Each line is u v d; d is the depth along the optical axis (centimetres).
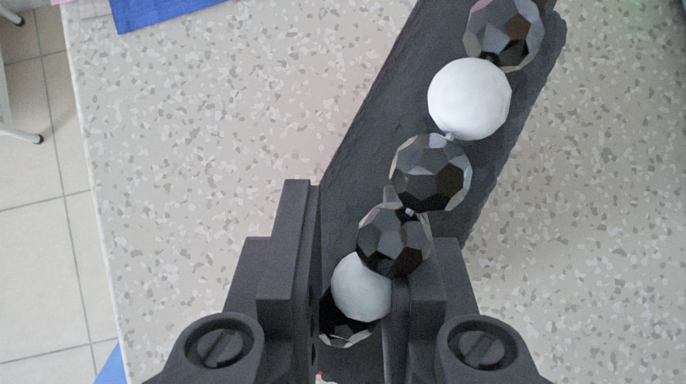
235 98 25.6
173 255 24.9
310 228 9.3
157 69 25.8
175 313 24.7
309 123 25.5
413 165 7.3
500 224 25.0
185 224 25.1
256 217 25.1
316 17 26.0
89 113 25.6
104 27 26.0
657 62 25.7
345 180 15.1
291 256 8.3
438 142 7.4
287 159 25.3
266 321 7.6
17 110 117.9
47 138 117.2
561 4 26.0
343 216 14.7
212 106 25.6
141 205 25.2
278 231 9.0
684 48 25.7
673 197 25.0
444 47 15.0
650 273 24.7
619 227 24.9
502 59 7.7
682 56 25.7
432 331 7.7
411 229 7.8
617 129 25.4
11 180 116.3
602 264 24.7
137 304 24.7
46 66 118.8
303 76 25.7
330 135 25.4
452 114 7.3
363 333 9.7
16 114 117.8
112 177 25.3
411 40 15.6
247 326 7.4
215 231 25.0
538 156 25.3
